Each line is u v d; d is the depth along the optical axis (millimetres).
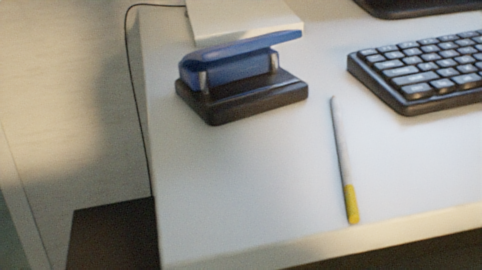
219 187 416
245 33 705
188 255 350
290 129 489
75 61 936
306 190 404
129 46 944
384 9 748
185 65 545
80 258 910
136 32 934
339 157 430
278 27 709
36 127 979
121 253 913
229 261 352
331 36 702
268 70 566
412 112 487
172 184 425
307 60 634
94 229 977
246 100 513
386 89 514
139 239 942
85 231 974
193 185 421
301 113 515
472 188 390
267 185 413
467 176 403
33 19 888
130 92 985
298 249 360
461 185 394
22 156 1001
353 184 394
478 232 1356
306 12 805
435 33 681
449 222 378
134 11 917
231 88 541
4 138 972
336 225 365
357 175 416
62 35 911
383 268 1328
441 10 739
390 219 367
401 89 502
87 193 1068
